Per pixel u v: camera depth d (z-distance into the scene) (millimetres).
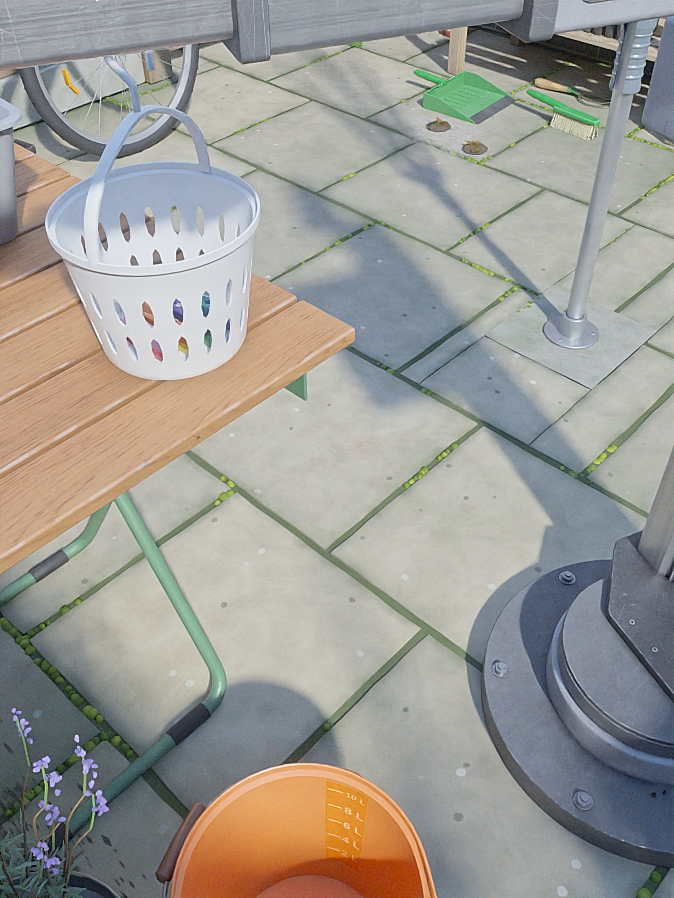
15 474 663
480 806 1204
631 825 1137
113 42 414
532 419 1776
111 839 1176
